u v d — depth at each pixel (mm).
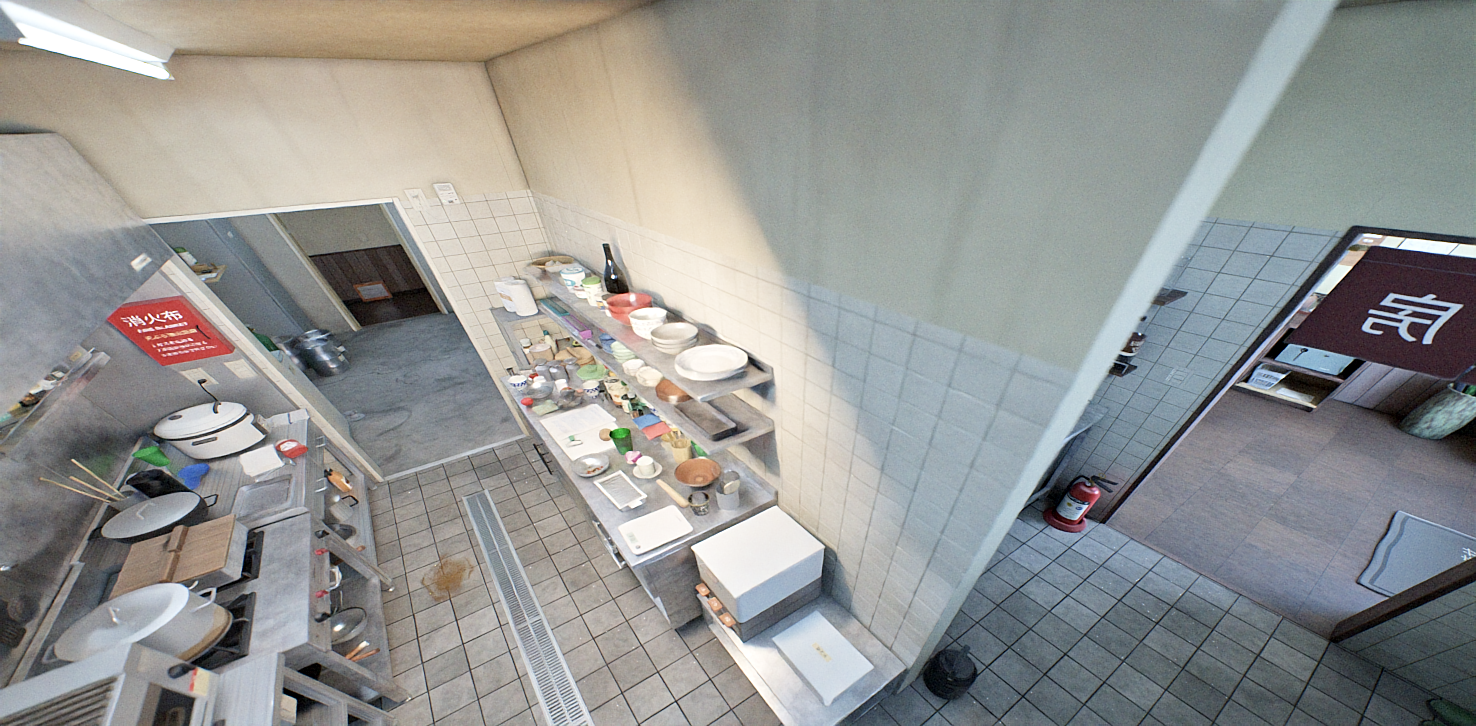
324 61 1939
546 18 1227
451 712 1895
